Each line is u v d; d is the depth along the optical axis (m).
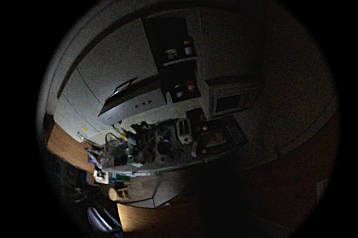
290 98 0.291
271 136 0.541
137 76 0.393
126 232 0.288
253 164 0.830
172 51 0.383
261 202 0.576
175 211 0.555
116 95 0.429
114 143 1.186
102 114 0.380
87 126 0.496
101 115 0.382
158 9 0.224
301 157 0.218
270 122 0.534
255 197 0.732
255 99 0.657
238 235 0.418
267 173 0.583
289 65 0.203
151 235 0.342
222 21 0.219
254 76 0.537
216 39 0.312
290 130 0.333
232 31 0.265
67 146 0.469
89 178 1.116
